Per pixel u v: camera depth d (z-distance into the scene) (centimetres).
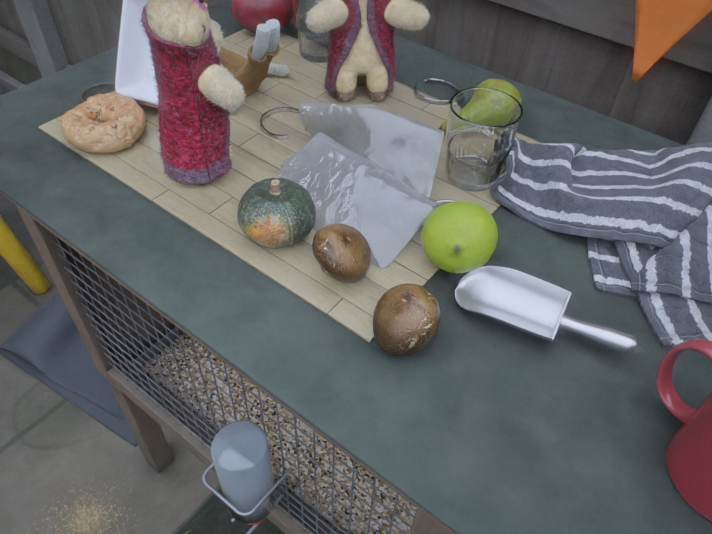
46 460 136.5
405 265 56.4
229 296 53.5
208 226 59.1
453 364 49.4
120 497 131.3
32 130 69.4
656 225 57.0
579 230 58.6
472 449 44.4
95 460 136.8
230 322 51.5
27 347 149.9
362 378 48.2
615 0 75.7
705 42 72.3
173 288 53.9
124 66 69.6
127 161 65.6
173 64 53.4
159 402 94.8
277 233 54.3
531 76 91.2
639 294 54.4
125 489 132.6
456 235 51.3
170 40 52.3
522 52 89.8
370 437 44.7
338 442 44.4
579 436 45.4
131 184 63.0
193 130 58.4
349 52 69.3
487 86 68.4
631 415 46.7
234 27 88.3
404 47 85.9
